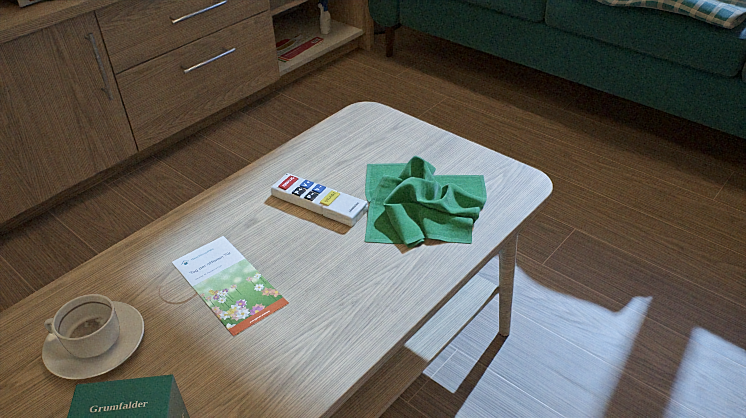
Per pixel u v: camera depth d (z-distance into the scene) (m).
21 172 1.733
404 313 0.980
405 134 1.365
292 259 1.079
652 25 1.783
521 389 1.390
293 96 2.405
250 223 1.154
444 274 1.042
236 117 2.300
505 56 2.196
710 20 1.653
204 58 2.044
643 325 1.515
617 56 1.921
